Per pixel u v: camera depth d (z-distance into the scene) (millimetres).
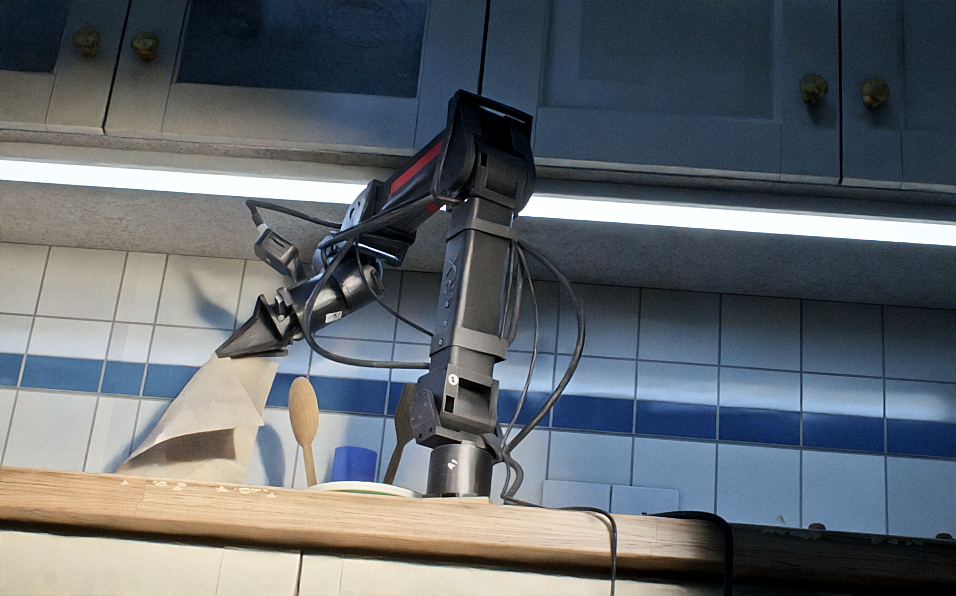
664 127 2049
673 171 2035
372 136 2049
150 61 2102
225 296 2308
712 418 2216
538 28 2116
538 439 2208
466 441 1606
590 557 1510
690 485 2177
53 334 2286
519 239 1726
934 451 2192
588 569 1541
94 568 1543
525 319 2286
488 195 1727
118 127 2060
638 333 2274
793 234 2142
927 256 2162
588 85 2081
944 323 2275
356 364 1727
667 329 2276
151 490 1533
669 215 2054
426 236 2231
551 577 1533
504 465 2193
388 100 2072
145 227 2277
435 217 2183
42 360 2267
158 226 2271
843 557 1496
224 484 1535
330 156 2071
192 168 2083
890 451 2193
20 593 1533
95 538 1555
